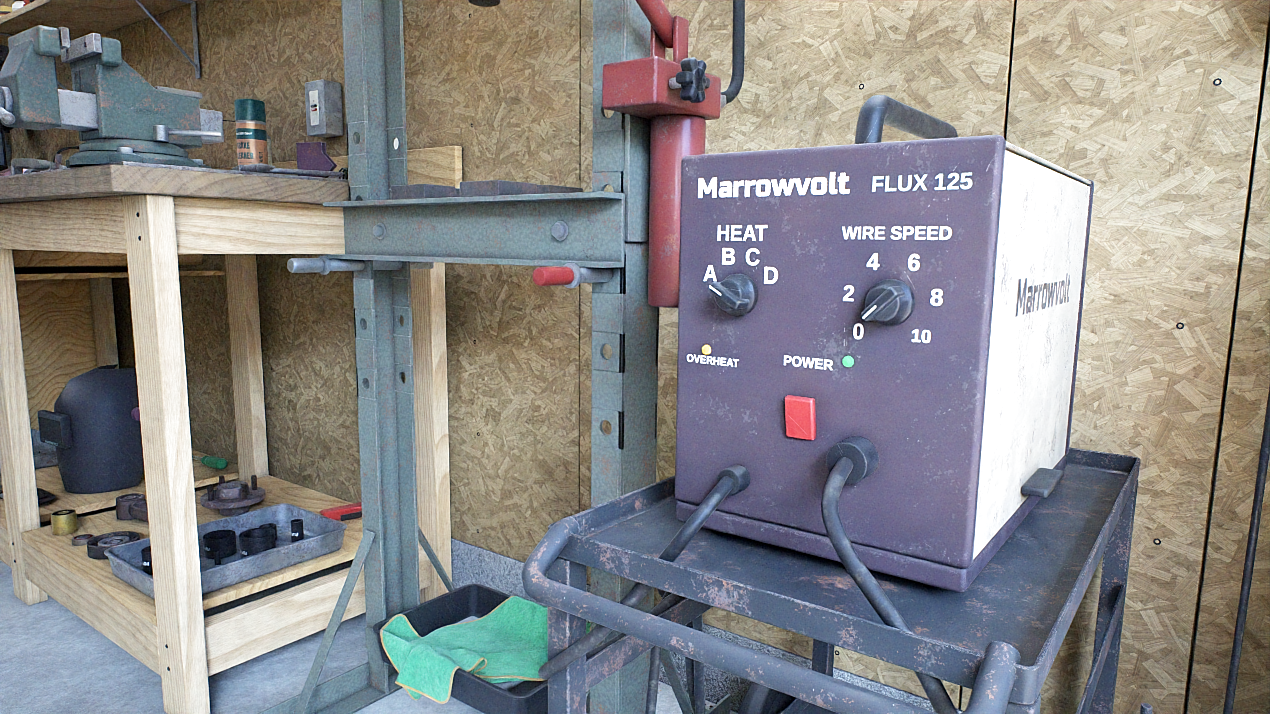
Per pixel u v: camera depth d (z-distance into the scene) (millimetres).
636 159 986
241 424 2152
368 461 1372
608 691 1095
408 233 1226
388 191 1374
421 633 1378
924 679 496
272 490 2035
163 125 1241
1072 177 768
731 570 646
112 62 1189
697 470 699
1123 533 926
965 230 545
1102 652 780
